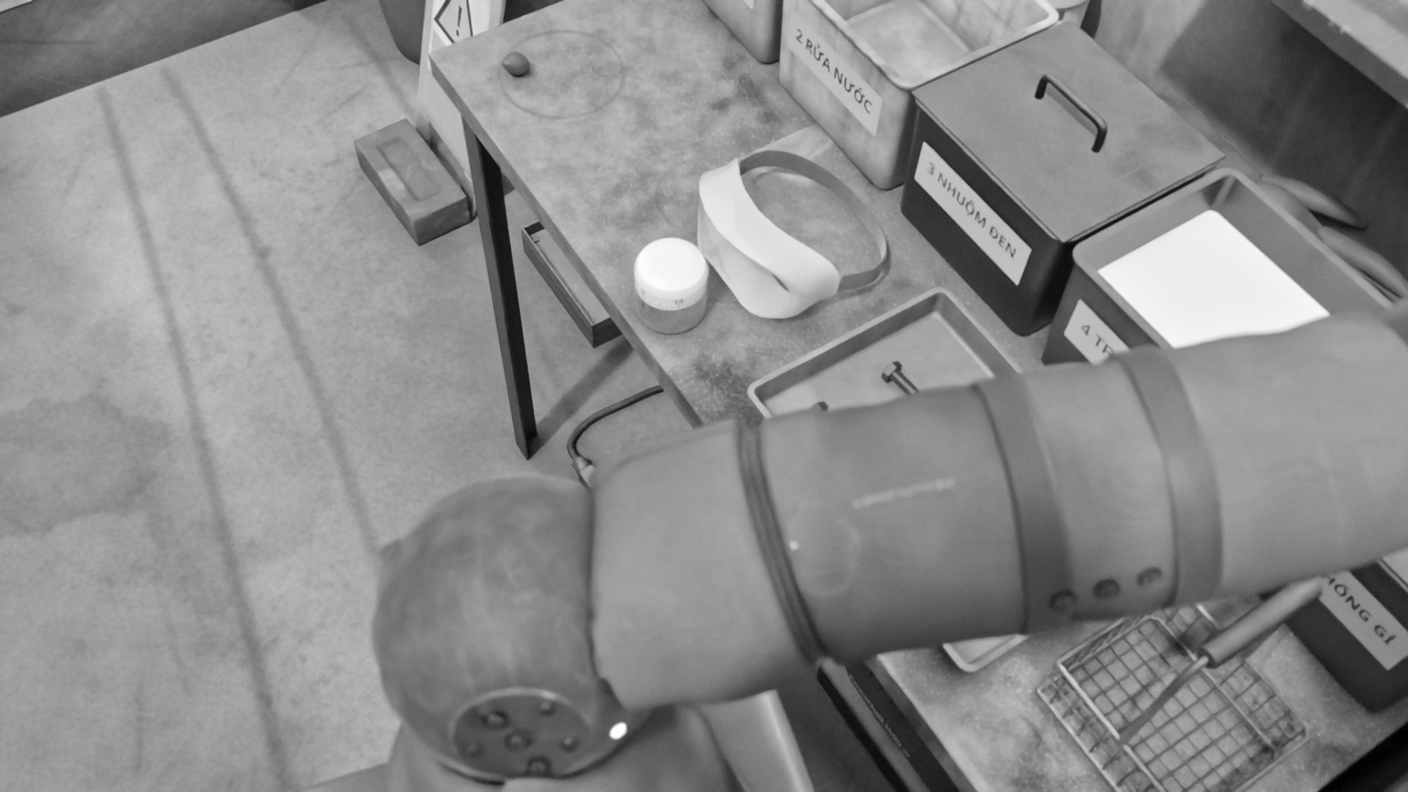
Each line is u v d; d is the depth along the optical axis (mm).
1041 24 1113
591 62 1272
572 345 2003
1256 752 907
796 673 449
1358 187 1122
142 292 2034
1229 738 912
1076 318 1005
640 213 1165
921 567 427
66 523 1808
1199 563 426
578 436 1912
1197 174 1021
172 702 1671
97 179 2161
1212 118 1231
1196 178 1037
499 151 1206
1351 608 882
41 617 1730
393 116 2263
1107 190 1004
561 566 447
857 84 1128
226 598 1753
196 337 1990
